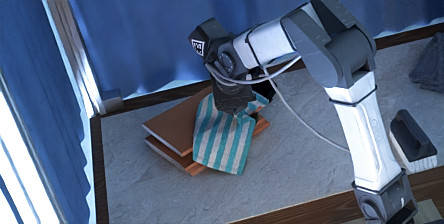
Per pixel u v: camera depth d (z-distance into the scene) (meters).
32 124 1.217
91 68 1.742
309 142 1.648
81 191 1.517
